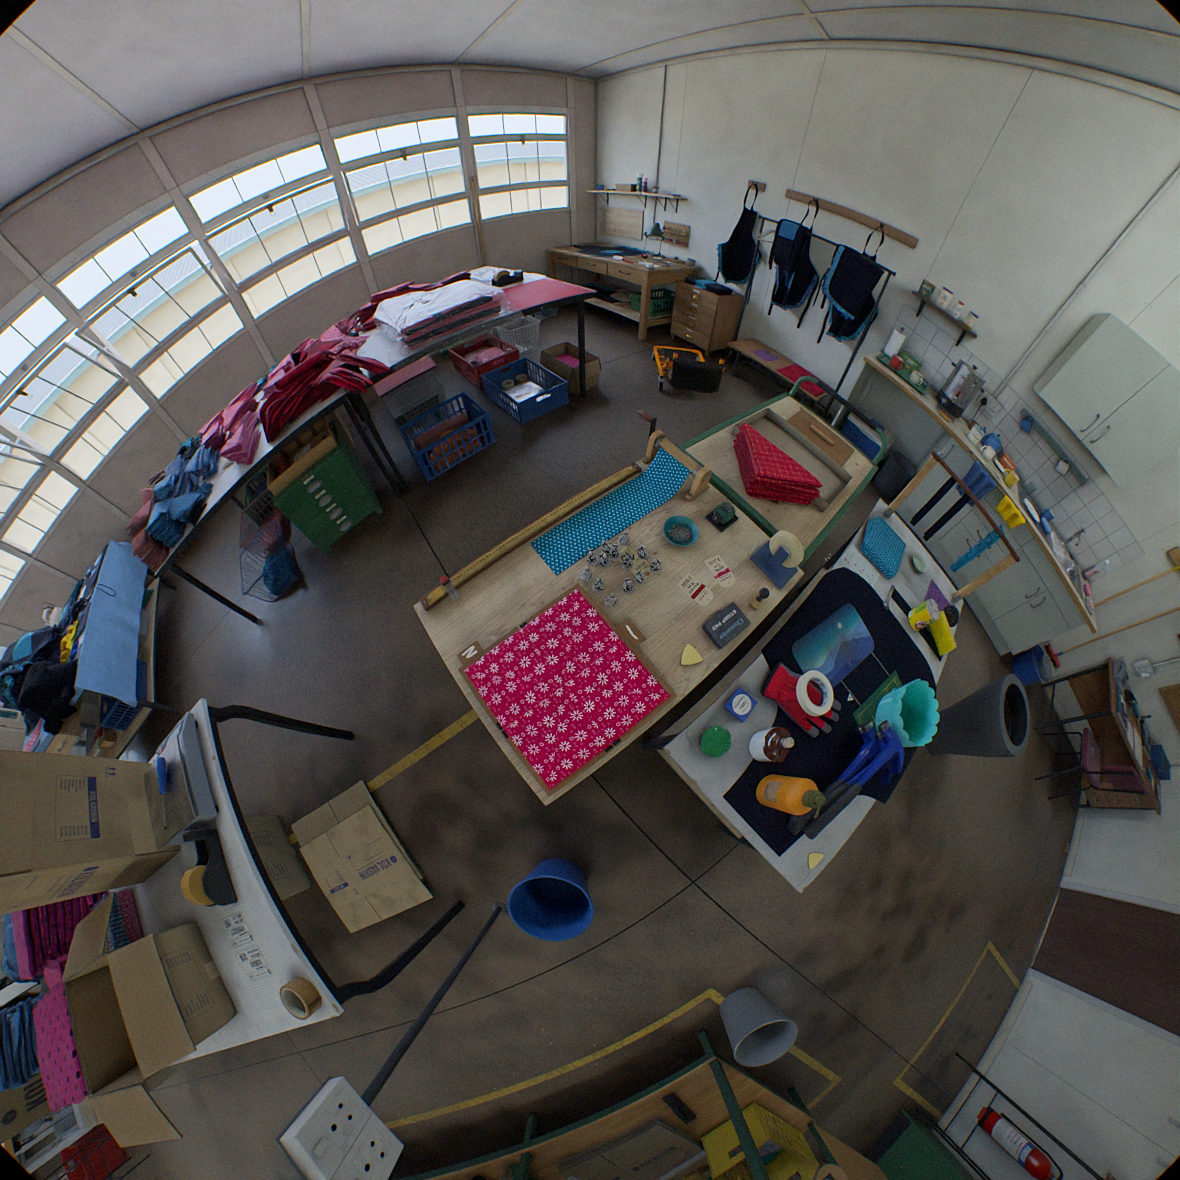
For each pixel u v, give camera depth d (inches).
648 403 94.18
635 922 42.10
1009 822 36.43
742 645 64.19
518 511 76.93
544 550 36.00
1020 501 40.76
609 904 43.96
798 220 52.25
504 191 71.96
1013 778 42.00
